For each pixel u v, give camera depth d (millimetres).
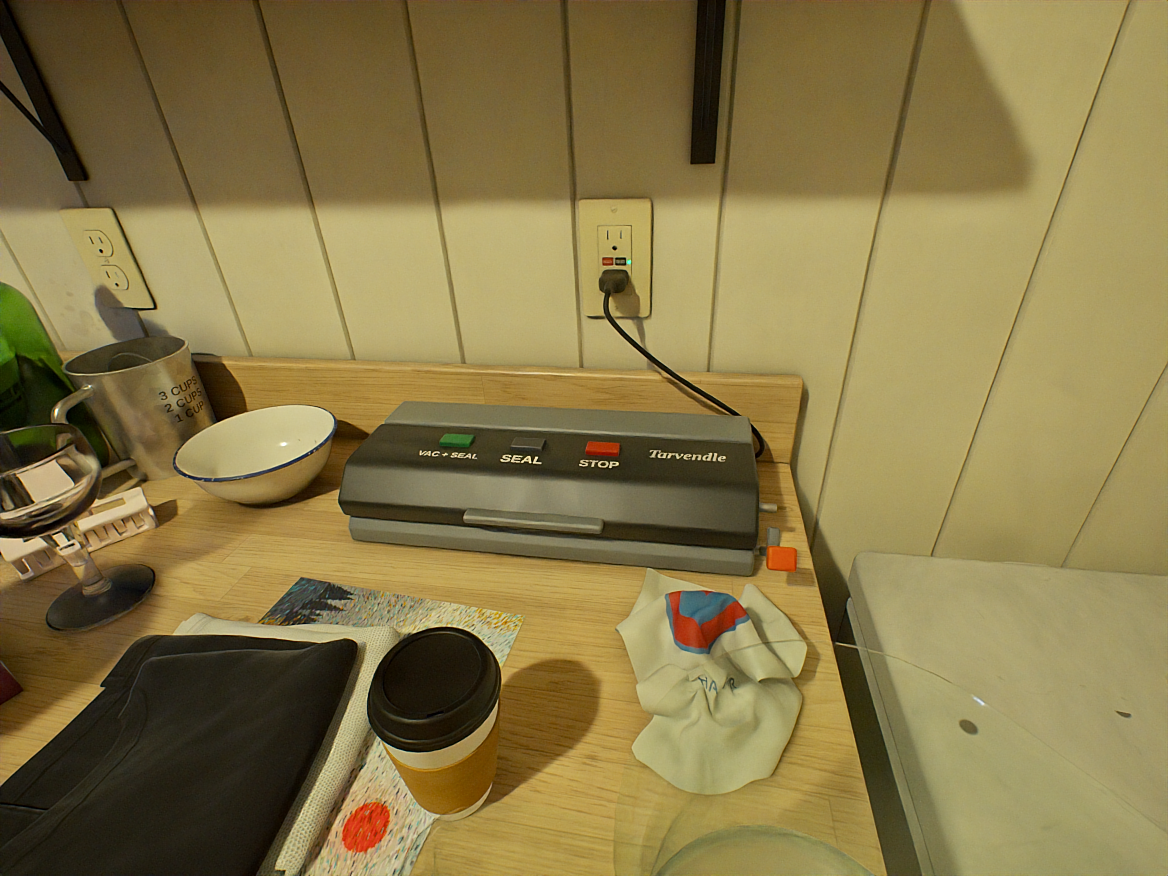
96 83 556
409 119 524
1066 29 416
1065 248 487
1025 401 559
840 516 665
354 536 525
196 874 268
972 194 478
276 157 563
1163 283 488
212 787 307
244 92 537
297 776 312
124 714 371
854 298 538
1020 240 490
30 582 500
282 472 546
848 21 434
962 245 499
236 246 620
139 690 375
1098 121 439
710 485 458
